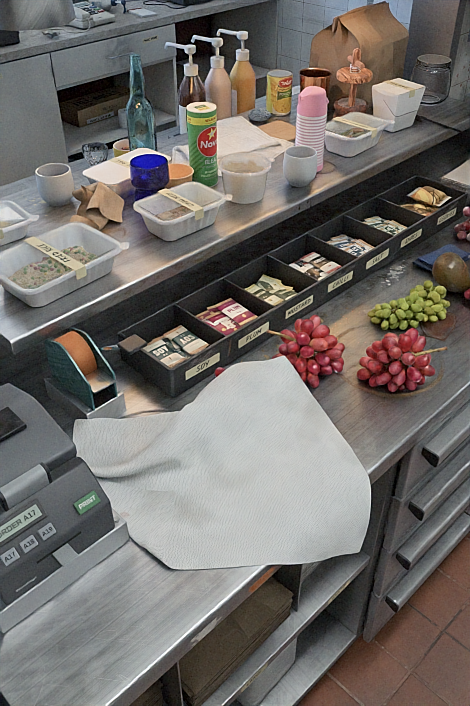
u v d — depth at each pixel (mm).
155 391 1258
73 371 1135
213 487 1074
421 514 1328
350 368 1306
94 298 1230
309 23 3756
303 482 1080
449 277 1464
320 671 1576
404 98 1786
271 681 1520
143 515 1030
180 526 1018
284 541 996
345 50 1873
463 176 1844
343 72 1814
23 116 3028
